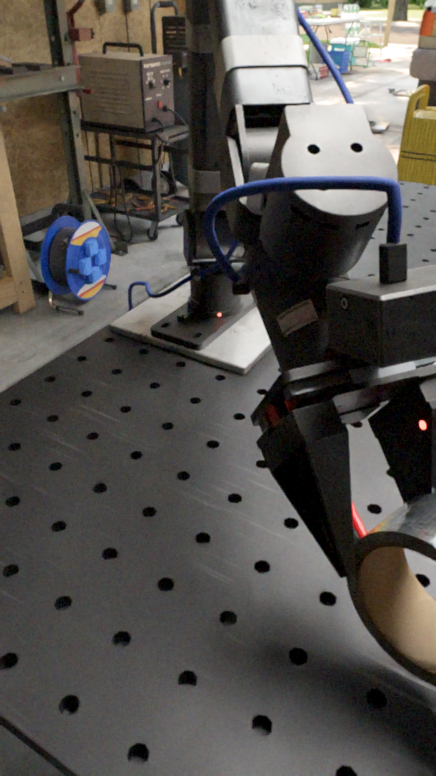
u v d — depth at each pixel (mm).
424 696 358
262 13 408
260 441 360
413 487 352
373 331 251
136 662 376
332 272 322
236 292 384
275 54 399
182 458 537
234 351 672
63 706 361
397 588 359
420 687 363
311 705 354
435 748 334
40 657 378
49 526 470
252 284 371
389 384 322
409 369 324
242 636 391
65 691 360
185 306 743
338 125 297
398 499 495
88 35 2611
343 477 310
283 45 403
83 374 651
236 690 361
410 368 325
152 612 406
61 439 559
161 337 692
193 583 425
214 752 332
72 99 2712
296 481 353
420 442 335
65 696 358
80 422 580
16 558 443
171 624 398
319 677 368
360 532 450
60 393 621
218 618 402
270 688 362
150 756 330
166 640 388
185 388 630
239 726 344
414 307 248
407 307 247
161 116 2962
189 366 666
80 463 531
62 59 2661
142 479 514
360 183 255
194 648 384
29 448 548
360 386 314
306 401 356
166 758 329
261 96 390
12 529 467
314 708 352
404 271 264
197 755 331
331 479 308
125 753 331
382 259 262
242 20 405
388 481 513
